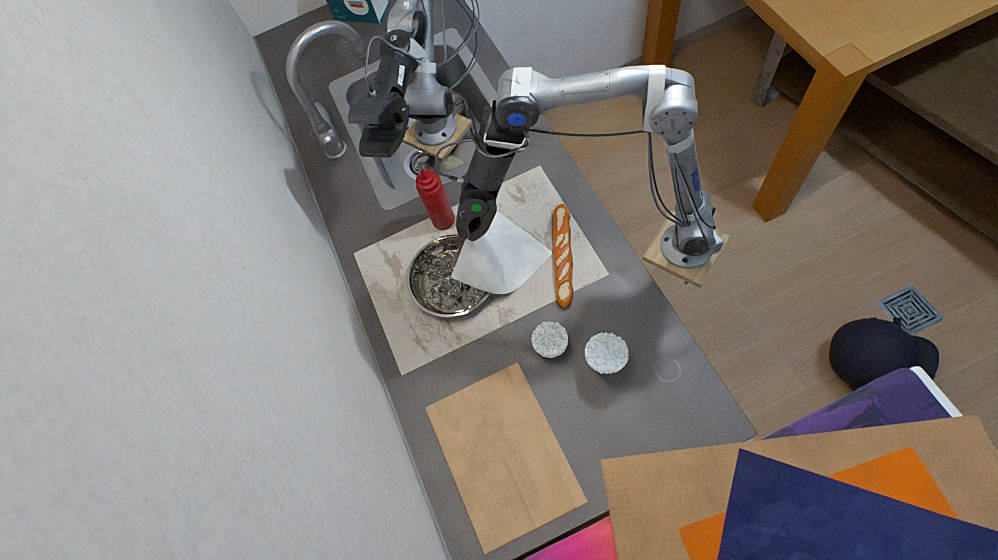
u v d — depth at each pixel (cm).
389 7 172.2
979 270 202.0
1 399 29.0
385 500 84.8
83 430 33.4
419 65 133.4
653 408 111.4
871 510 62.9
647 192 235.6
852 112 218.2
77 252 40.8
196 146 76.7
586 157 247.5
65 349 35.1
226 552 41.3
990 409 183.1
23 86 43.9
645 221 230.1
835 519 63.1
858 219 216.8
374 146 111.1
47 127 44.5
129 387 39.3
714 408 109.6
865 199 219.8
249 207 87.3
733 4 256.0
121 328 41.6
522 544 104.7
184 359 48.1
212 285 60.6
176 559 35.9
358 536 67.6
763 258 216.0
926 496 62.8
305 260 106.5
